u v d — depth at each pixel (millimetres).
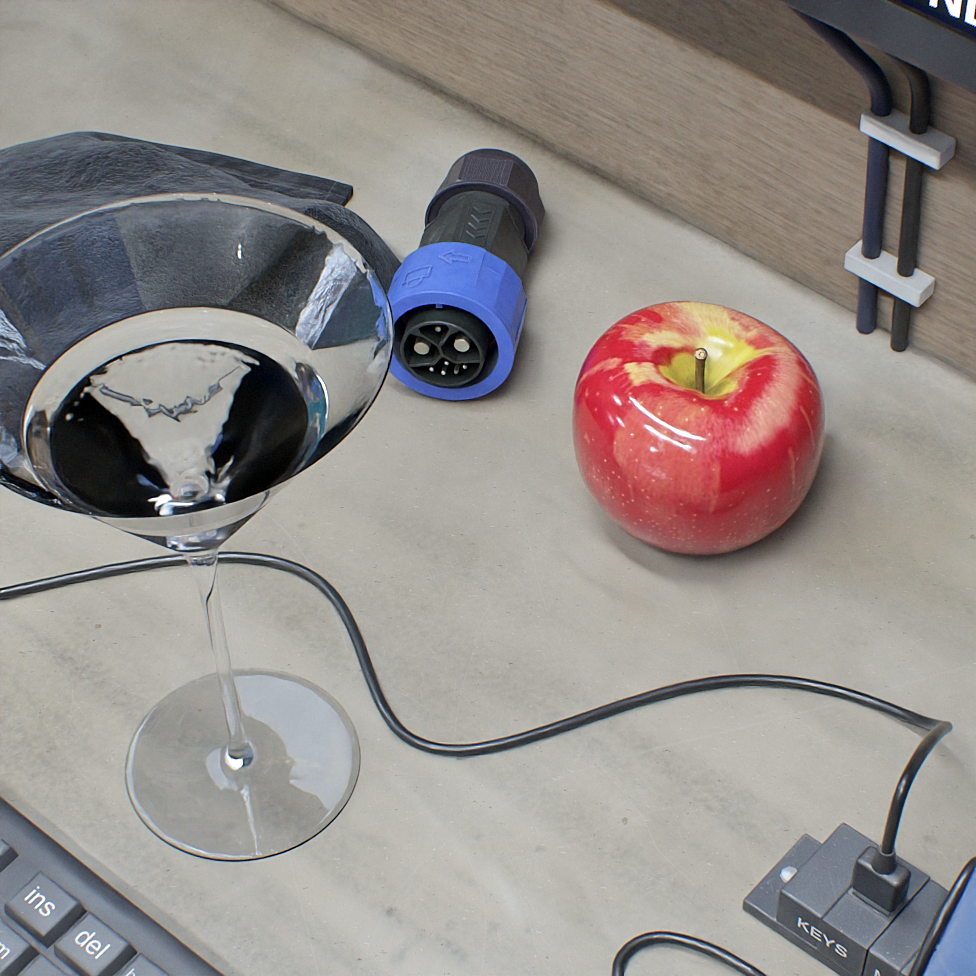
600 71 861
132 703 730
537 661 738
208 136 923
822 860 656
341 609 750
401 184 900
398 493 789
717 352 744
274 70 952
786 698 725
